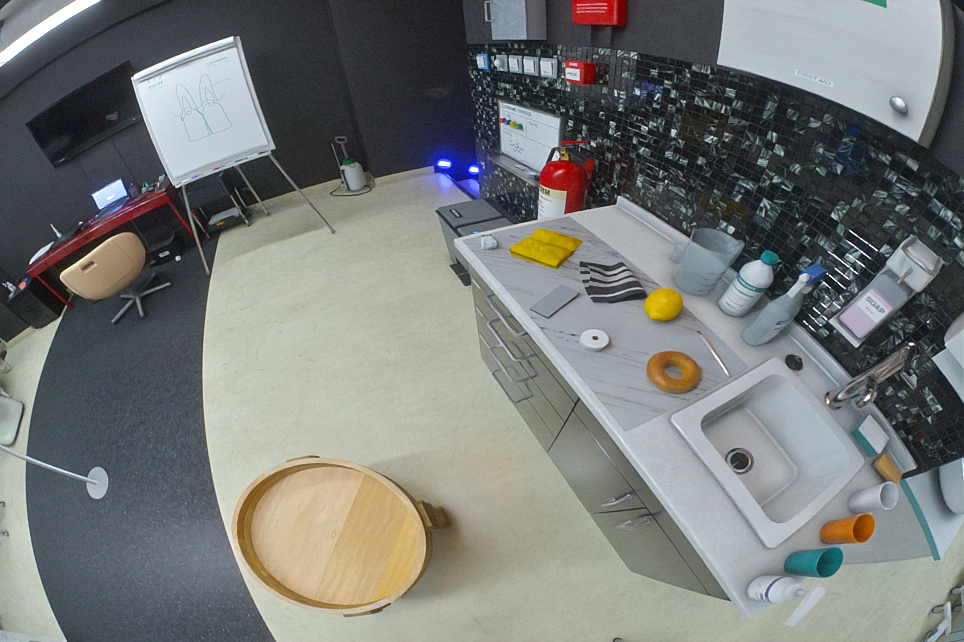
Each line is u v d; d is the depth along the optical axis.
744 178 0.612
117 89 1.210
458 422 1.472
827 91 0.250
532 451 1.367
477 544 1.113
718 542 0.408
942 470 0.406
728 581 0.353
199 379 1.659
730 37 0.307
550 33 0.782
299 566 0.797
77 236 1.791
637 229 0.954
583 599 0.922
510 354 0.922
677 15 0.424
